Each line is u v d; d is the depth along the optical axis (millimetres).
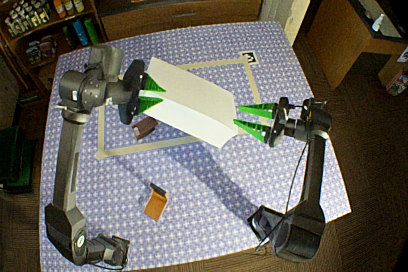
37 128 1936
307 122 506
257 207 836
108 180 874
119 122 975
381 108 2058
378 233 1536
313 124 497
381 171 1767
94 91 366
